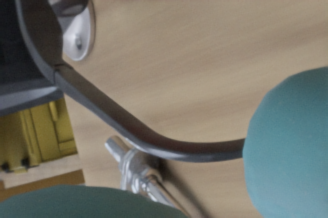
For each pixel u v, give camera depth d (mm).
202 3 275
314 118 78
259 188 85
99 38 354
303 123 78
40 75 1129
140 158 320
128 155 318
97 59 361
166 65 306
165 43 303
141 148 215
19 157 1920
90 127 384
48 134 1835
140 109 333
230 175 283
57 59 291
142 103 331
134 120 230
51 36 305
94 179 394
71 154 1868
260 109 87
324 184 74
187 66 293
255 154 84
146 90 325
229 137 278
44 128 1832
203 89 286
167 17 298
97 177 390
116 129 228
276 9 240
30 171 2586
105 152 375
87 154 395
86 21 355
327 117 76
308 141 77
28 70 1110
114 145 338
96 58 361
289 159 79
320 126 76
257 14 249
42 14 312
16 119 1878
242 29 258
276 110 84
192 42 286
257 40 252
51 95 1497
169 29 299
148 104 326
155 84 317
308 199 77
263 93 255
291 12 234
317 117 77
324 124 76
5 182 2873
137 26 320
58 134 1853
